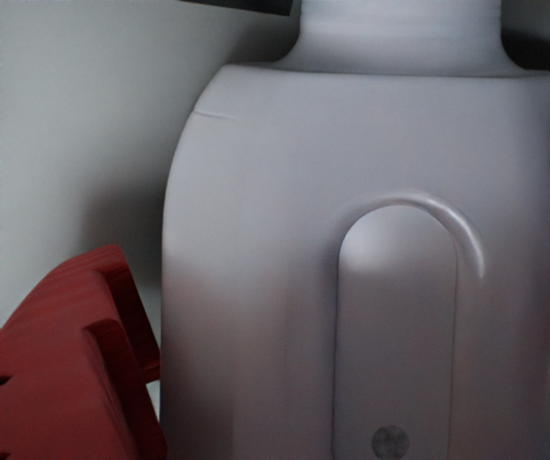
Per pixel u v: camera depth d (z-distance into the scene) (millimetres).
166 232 118
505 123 106
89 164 133
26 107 131
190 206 115
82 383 106
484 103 106
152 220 136
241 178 108
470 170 105
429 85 107
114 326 114
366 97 106
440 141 106
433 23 111
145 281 139
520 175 105
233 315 109
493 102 106
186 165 116
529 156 106
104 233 137
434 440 109
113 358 115
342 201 106
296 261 106
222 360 111
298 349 107
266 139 107
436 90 106
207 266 112
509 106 106
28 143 133
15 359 112
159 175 134
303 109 106
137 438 119
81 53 128
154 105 130
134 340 127
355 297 108
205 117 115
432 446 109
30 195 135
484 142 105
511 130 106
